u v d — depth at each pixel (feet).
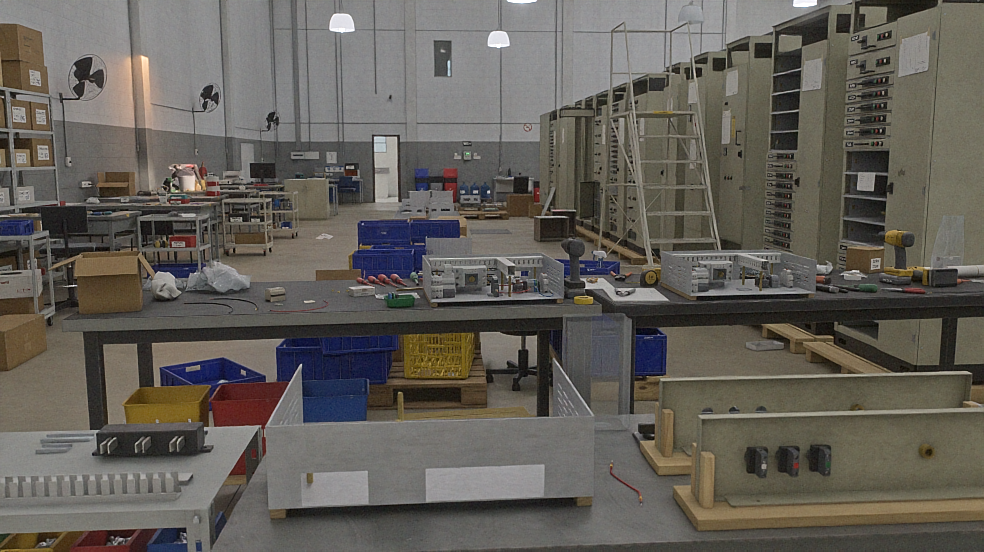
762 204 24.354
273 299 10.595
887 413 4.291
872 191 18.445
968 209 15.374
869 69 17.165
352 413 10.593
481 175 86.084
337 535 4.041
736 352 19.913
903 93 15.936
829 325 19.901
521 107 85.455
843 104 19.196
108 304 9.829
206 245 29.118
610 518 4.225
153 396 10.945
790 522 4.111
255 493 4.547
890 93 16.393
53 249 24.181
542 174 67.863
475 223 58.582
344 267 35.368
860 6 18.918
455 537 4.017
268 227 48.226
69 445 5.270
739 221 24.519
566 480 4.329
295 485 4.196
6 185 30.951
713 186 27.844
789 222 21.099
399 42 83.644
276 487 4.188
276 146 84.098
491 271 11.511
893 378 5.093
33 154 29.210
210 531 4.384
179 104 52.409
